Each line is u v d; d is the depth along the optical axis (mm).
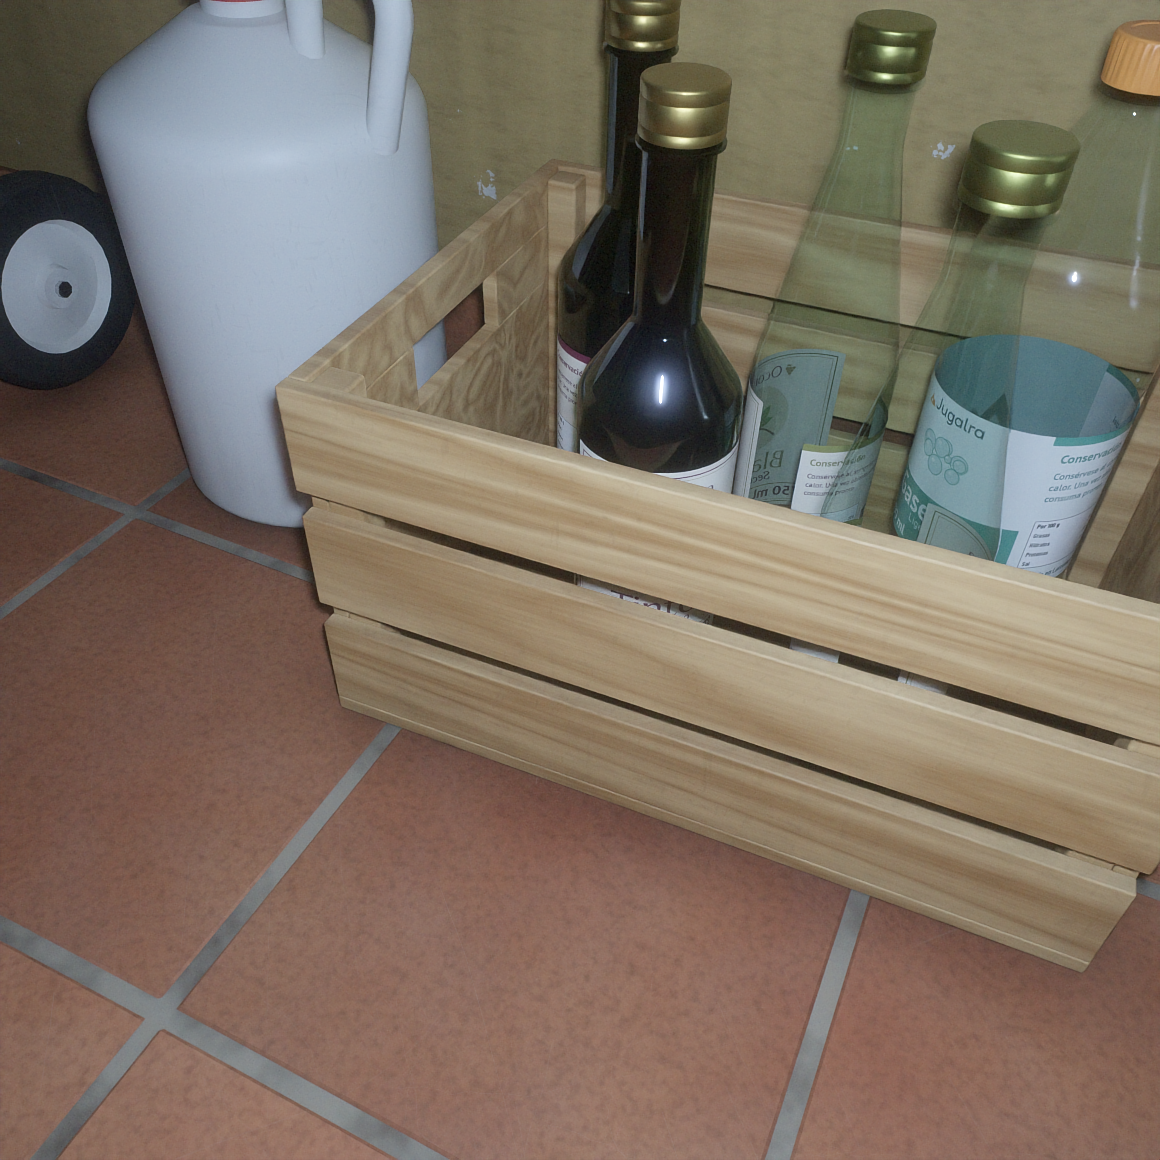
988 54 552
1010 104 561
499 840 518
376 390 502
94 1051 438
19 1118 419
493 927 483
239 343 594
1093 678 371
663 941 480
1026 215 350
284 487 662
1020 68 550
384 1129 419
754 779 478
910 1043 448
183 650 608
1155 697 366
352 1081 431
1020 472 479
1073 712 384
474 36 668
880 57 446
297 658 605
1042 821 424
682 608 526
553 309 672
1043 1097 434
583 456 408
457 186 741
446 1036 445
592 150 679
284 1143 414
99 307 812
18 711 572
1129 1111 431
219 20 545
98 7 784
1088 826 416
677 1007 457
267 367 604
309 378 448
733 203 602
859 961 475
